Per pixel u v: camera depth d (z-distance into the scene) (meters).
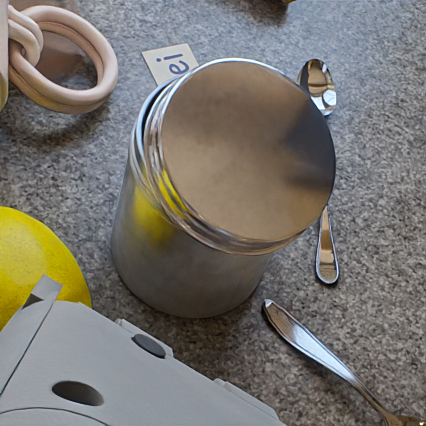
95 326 0.141
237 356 0.508
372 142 0.602
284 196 0.436
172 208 0.424
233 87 0.436
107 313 0.500
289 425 0.498
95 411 0.110
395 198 0.586
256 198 0.429
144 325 0.503
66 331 0.132
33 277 0.423
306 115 0.451
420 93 0.632
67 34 0.561
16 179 0.523
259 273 0.500
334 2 0.650
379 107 0.617
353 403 0.514
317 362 0.514
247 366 0.507
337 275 0.546
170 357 0.153
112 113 0.560
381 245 0.567
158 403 0.124
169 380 0.136
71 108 0.536
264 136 0.438
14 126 0.538
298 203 0.438
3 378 0.116
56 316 0.140
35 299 0.151
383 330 0.540
